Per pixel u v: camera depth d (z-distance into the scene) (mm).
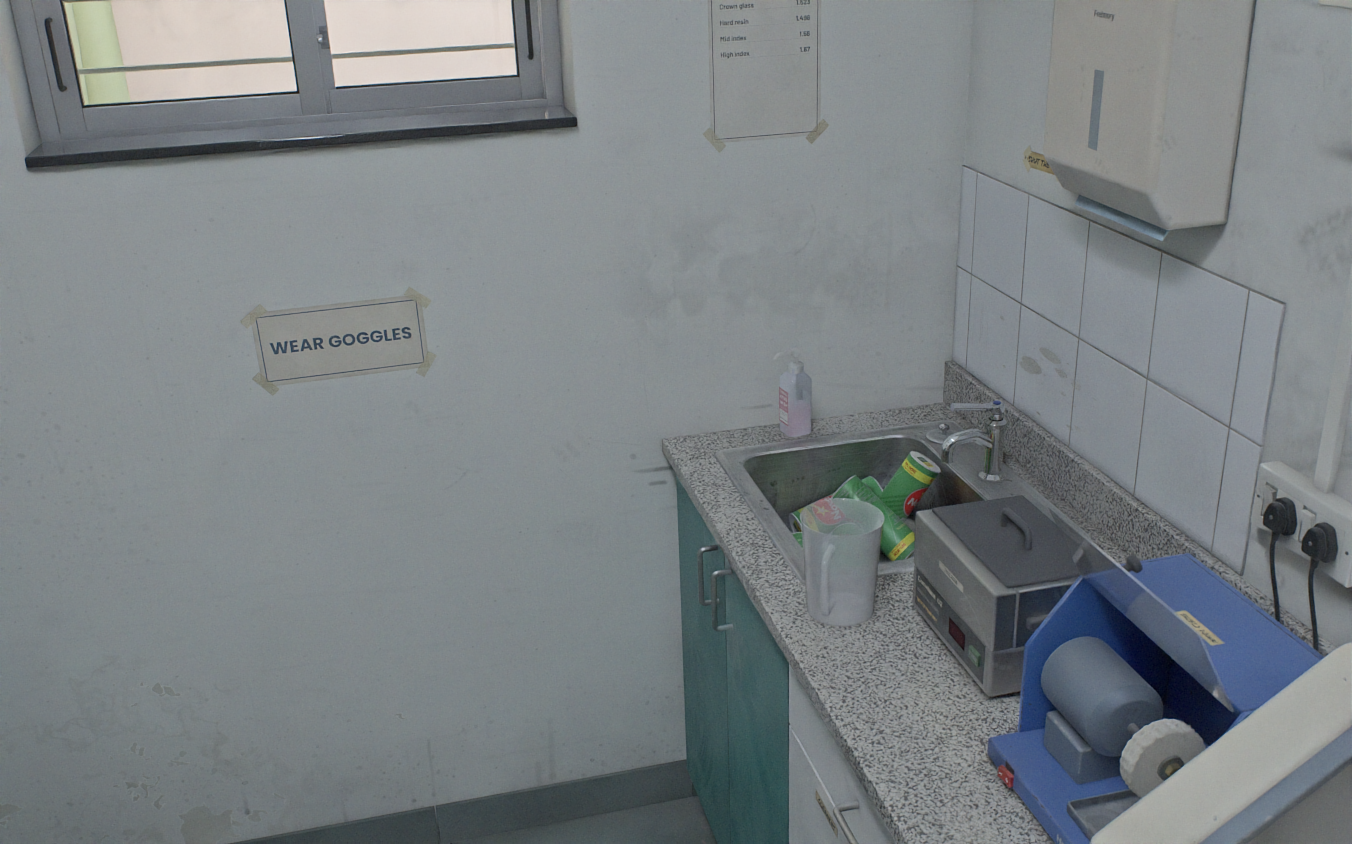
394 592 2535
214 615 2461
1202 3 1615
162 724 2518
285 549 2446
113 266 2182
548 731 2744
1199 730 1565
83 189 2126
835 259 2502
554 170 2305
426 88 2344
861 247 2506
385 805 2713
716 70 2309
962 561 1726
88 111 2200
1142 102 1684
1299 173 1604
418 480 2460
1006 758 1544
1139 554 2023
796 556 2084
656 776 2845
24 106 2119
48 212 2126
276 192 2202
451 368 2394
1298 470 1673
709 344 2504
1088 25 1784
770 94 2349
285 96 2268
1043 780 1504
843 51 2354
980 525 1803
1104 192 1833
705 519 2262
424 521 2495
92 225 2150
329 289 2285
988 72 2354
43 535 2323
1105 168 1787
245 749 2583
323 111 2292
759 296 2492
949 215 2527
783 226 2451
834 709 1703
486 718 2694
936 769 1583
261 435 2353
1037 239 2243
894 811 1515
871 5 2335
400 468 2443
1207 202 1723
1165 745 1366
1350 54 1498
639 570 2653
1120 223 1855
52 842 2554
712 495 2305
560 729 2750
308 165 2199
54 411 2247
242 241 2219
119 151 2099
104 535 2350
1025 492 2271
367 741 2645
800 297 2514
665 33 2263
